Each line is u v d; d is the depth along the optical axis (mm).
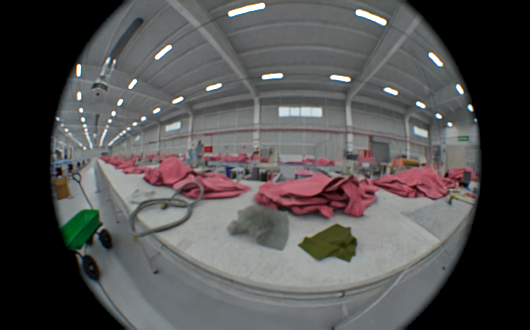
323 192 596
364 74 5126
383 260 156
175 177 846
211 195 662
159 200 480
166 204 480
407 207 362
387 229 276
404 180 645
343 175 1794
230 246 303
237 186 900
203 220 429
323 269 205
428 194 349
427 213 211
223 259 245
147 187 694
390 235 237
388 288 114
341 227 376
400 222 277
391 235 235
